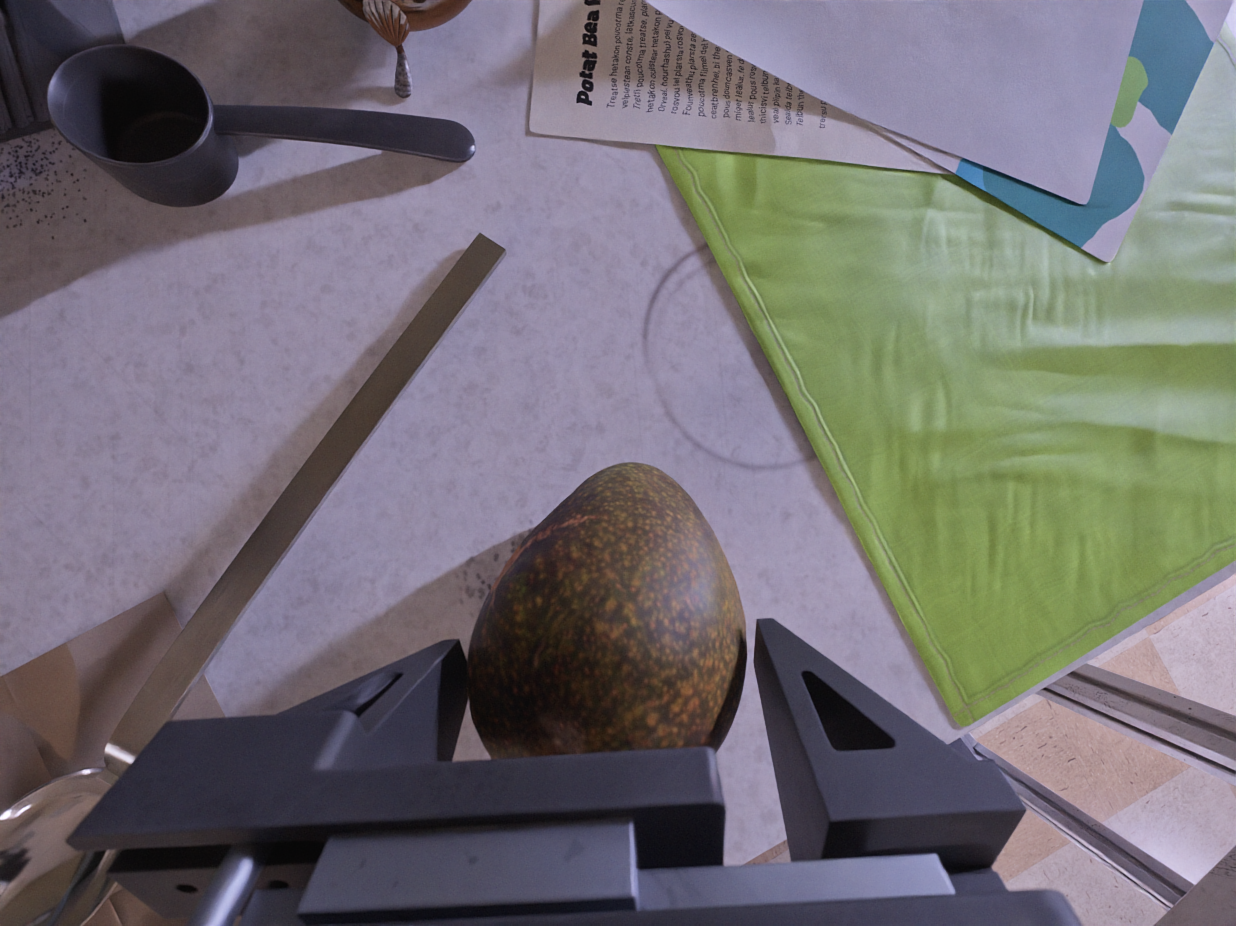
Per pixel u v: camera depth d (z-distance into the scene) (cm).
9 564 16.8
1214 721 39.4
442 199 18.5
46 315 17.4
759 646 11.8
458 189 18.6
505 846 6.0
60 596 16.8
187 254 17.9
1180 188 20.0
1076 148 19.8
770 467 18.4
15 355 17.3
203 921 5.7
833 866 6.0
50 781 15.3
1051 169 19.6
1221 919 30.6
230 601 15.5
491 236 18.5
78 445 17.2
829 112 19.4
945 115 19.5
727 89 19.3
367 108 18.6
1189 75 20.4
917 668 18.1
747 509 18.2
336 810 6.3
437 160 18.6
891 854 8.4
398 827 6.2
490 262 18.0
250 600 15.6
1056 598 18.5
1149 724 42.4
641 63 19.2
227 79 18.4
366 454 17.7
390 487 17.6
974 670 18.1
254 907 6.1
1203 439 19.3
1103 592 18.6
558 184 18.8
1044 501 18.7
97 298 17.6
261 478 17.4
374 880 5.8
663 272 18.7
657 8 18.1
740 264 18.7
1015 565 18.5
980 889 8.3
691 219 18.9
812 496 18.4
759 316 18.6
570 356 18.3
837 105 19.2
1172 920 31.9
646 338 18.5
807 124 19.3
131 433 17.3
